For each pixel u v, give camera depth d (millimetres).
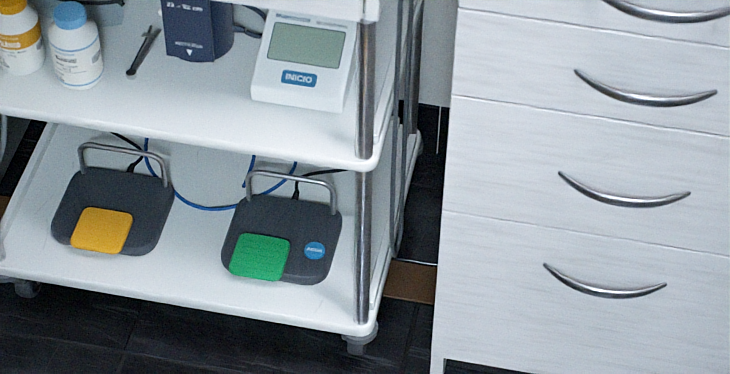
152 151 2311
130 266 2166
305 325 2117
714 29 1581
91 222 2179
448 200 1863
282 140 1870
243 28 1952
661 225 1820
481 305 2005
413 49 2199
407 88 1919
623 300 1938
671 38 1606
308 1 1662
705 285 1885
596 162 1762
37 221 2218
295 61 1894
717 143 1701
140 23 2004
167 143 2323
